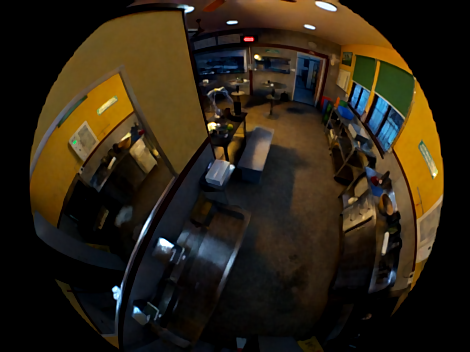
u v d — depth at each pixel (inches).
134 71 9.54
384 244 21.81
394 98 19.15
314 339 18.17
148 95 14.21
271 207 74.64
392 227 22.72
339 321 14.84
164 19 5.78
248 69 142.54
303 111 143.77
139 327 10.73
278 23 54.96
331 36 42.40
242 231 36.69
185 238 35.25
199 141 32.84
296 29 61.84
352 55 44.47
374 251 23.86
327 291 40.55
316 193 76.90
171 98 18.99
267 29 79.81
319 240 59.64
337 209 68.42
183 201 32.26
